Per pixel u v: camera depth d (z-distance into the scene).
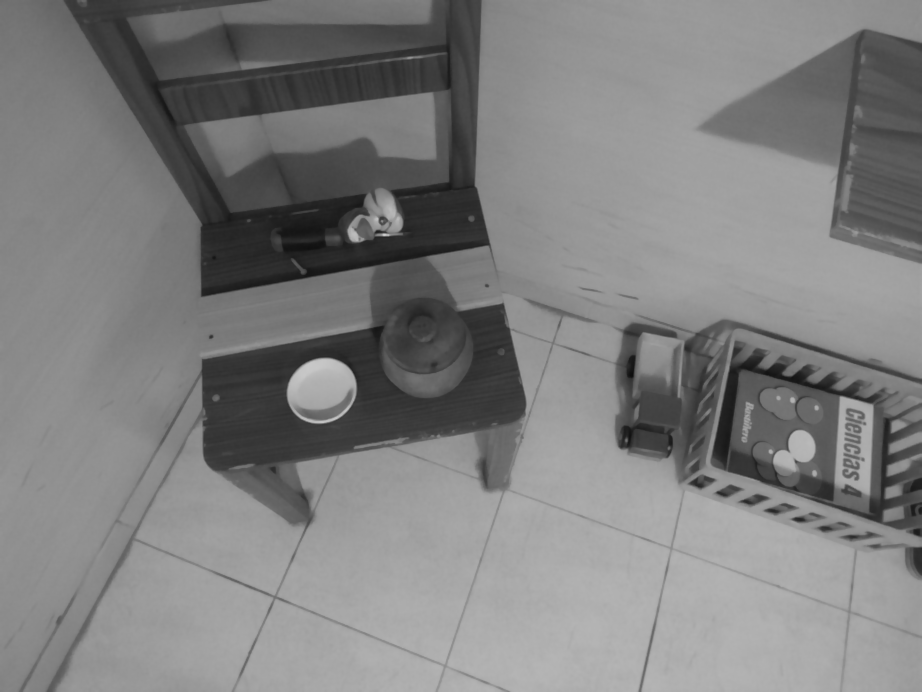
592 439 1.289
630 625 1.147
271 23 0.969
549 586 1.174
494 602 1.162
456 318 0.781
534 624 1.147
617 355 1.366
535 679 1.111
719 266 1.103
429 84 0.805
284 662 1.120
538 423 1.303
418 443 1.284
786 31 0.708
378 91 0.800
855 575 1.183
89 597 1.134
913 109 0.626
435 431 0.823
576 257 1.228
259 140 1.211
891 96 0.633
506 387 0.849
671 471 1.263
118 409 1.058
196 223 1.103
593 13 0.771
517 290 1.400
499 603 1.161
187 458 1.269
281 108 0.797
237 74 0.750
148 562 1.188
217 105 0.775
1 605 0.936
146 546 1.199
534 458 1.273
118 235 0.929
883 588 1.174
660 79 0.819
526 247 1.258
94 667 1.114
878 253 0.948
